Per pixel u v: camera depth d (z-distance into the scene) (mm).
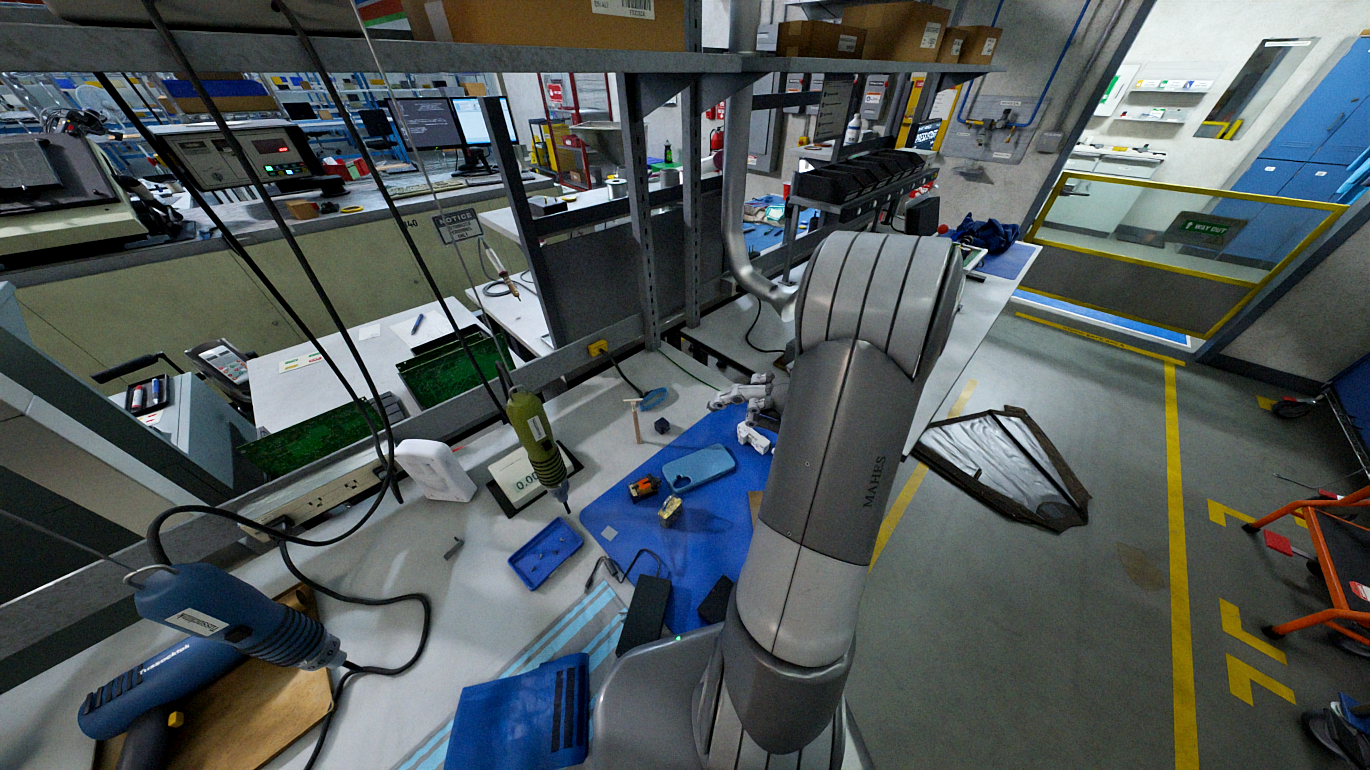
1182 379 2444
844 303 244
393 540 693
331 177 2311
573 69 430
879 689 1209
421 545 686
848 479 256
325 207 2078
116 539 785
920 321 223
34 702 511
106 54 237
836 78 1201
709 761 312
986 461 1913
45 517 706
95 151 1650
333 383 1035
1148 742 1115
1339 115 3186
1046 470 1857
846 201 1271
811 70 727
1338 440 2041
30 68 223
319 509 652
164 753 460
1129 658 1277
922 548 1570
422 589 628
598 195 1112
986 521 1665
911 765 1076
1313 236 2162
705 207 1193
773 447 868
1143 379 2442
